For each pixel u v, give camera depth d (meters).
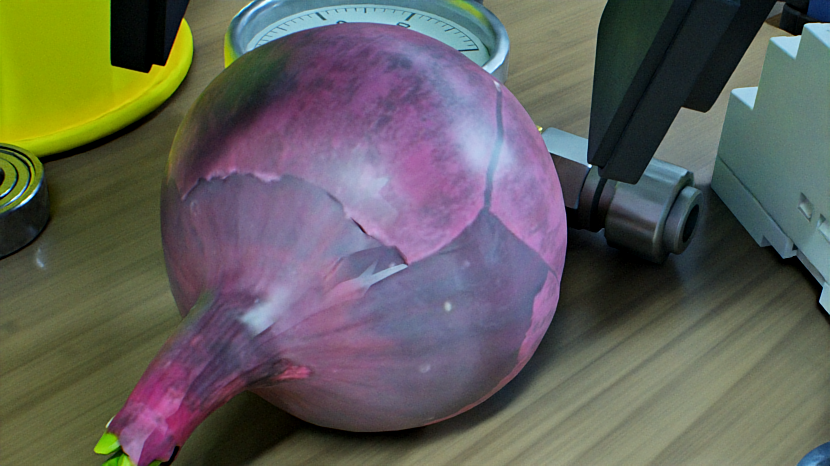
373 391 0.200
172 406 0.172
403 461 0.226
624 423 0.243
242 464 0.218
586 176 0.276
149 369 0.175
